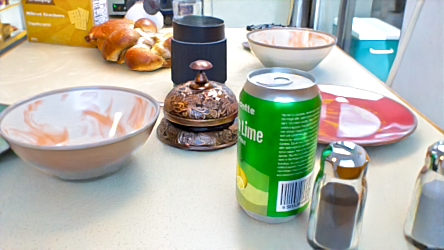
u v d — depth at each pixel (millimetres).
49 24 903
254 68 774
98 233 348
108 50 755
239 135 347
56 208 379
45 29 911
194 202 389
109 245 335
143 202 389
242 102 331
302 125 319
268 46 682
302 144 326
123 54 759
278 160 328
